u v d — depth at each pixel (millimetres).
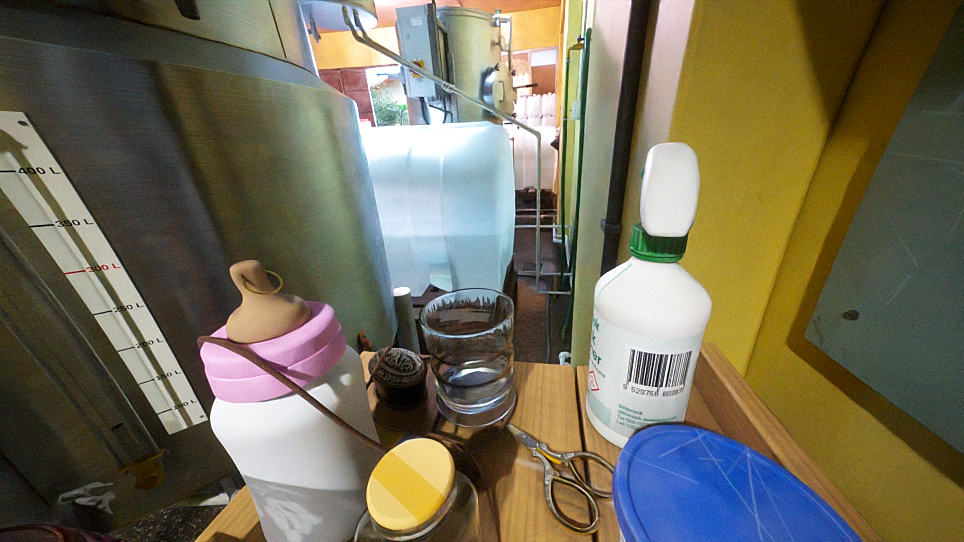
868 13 246
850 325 238
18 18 440
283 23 748
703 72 270
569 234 3408
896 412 228
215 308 599
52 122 445
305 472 170
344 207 813
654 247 205
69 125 453
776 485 166
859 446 252
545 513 214
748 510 156
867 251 227
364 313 910
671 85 294
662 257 206
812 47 256
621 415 240
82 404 537
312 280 736
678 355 210
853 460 257
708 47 264
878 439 239
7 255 455
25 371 497
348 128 844
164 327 560
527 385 320
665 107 306
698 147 291
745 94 272
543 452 247
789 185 292
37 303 480
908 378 205
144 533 1092
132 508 618
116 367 542
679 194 178
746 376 376
